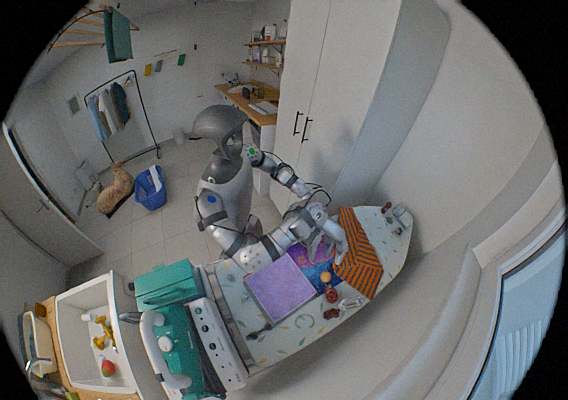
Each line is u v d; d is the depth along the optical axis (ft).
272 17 3.147
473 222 1.462
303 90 2.358
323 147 2.629
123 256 4.379
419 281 1.823
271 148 4.672
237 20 3.784
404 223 2.419
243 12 3.413
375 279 1.897
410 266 3.025
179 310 1.073
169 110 6.637
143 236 4.904
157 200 5.239
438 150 1.911
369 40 0.894
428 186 2.410
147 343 0.653
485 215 1.131
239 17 3.644
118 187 5.072
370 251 2.071
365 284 1.856
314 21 1.192
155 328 0.899
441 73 0.990
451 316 0.664
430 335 0.619
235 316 1.577
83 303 1.448
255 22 4.000
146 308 1.119
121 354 1.017
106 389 0.615
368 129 1.873
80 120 3.329
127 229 4.952
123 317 0.778
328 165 2.707
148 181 5.862
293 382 1.275
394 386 0.471
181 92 6.168
